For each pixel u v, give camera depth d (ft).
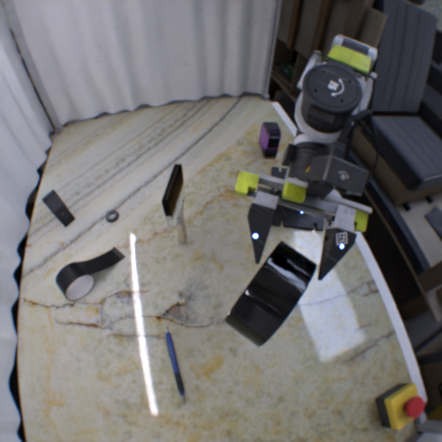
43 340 1.256
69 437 0.933
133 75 2.325
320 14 3.273
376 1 2.340
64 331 1.307
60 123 2.400
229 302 1.470
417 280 2.852
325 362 1.252
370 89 0.718
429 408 1.795
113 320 1.377
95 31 1.765
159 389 1.168
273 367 1.250
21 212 1.676
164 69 2.329
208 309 1.443
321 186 0.768
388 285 3.850
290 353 1.293
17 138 1.735
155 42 2.035
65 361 1.202
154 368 1.235
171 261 1.613
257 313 0.708
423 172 2.808
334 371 1.218
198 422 1.072
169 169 2.073
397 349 1.253
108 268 1.567
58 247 1.636
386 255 4.191
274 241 1.709
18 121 1.688
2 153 1.497
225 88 2.751
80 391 1.112
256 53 2.395
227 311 1.438
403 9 2.295
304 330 1.368
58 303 1.405
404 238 3.044
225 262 1.618
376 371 1.190
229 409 1.118
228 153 2.194
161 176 2.027
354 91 0.602
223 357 1.285
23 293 1.416
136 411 1.086
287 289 0.701
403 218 3.427
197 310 1.438
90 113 2.500
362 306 1.438
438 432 0.727
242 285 1.532
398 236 3.163
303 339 1.338
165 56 2.219
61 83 2.118
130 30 1.902
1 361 1.026
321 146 0.810
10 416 0.862
